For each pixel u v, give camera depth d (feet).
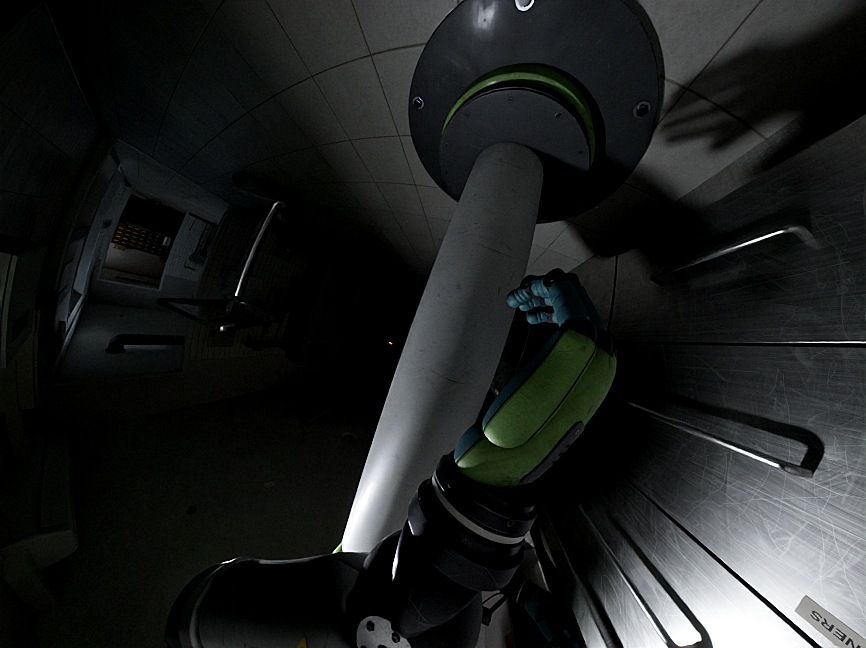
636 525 0.350
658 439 0.471
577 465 0.872
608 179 0.812
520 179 0.685
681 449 0.356
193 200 4.086
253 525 2.074
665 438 0.442
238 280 2.666
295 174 2.024
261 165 1.836
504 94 0.490
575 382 0.179
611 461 0.655
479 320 0.635
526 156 0.700
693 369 0.427
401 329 16.127
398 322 15.726
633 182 0.799
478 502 0.165
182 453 2.307
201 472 2.305
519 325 3.664
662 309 0.666
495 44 0.397
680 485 0.293
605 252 1.559
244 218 4.400
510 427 0.192
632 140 0.522
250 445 4.049
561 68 0.399
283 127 1.164
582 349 0.177
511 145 0.708
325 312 8.589
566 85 0.418
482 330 0.636
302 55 0.533
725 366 0.300
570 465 0.930
